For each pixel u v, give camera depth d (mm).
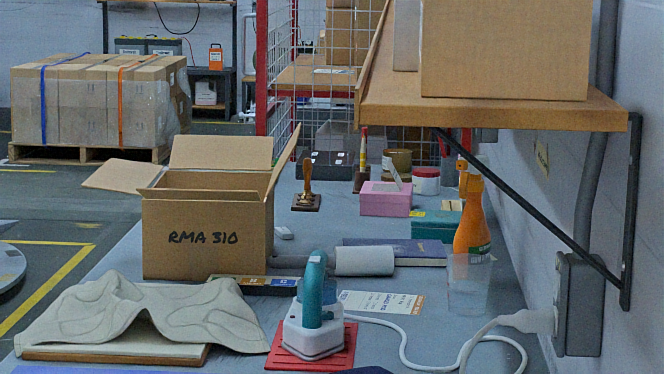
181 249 2015
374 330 1783
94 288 1870
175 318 1757
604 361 1211
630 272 1082
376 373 1577
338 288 2000
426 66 999
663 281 957
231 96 10532
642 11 1075
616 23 1184
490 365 1642
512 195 1083
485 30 990
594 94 1050
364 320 1817
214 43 10083
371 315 1856
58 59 8509
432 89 1002
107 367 1604
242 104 10097
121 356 1616
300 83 3217
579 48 988
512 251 2199
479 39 992
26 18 10506
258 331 1760
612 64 1190
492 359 1667
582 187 1217
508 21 987
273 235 2273
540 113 951
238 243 2012
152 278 2026
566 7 982
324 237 2350
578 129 952
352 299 1936
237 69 10481
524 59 993
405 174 2958
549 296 1656
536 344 1734
